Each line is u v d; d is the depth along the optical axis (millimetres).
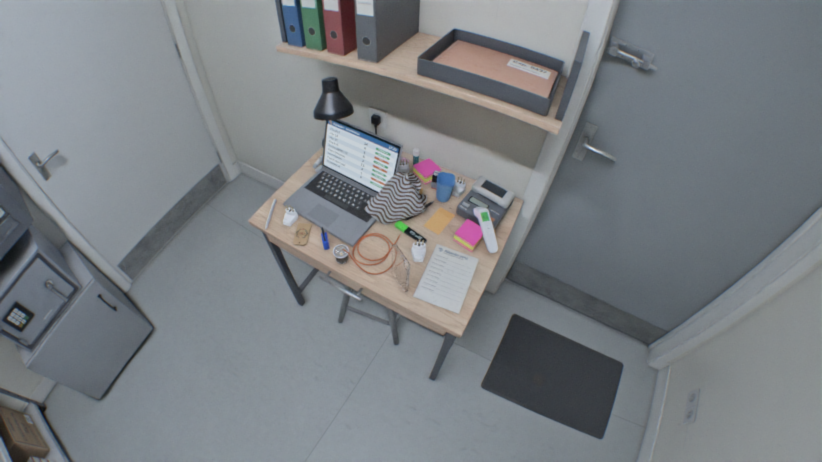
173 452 1319
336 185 1323
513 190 1320
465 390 1575
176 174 1934
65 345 1131
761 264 910
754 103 648
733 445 746
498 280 1768
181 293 1860
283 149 1959
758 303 914
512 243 1516
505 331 1750
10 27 731
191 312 1792
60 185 1239
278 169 2156
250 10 1288
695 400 1101
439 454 1393
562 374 1591
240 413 1480
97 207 1490
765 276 874
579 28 769
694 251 1111
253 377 1596
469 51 917
